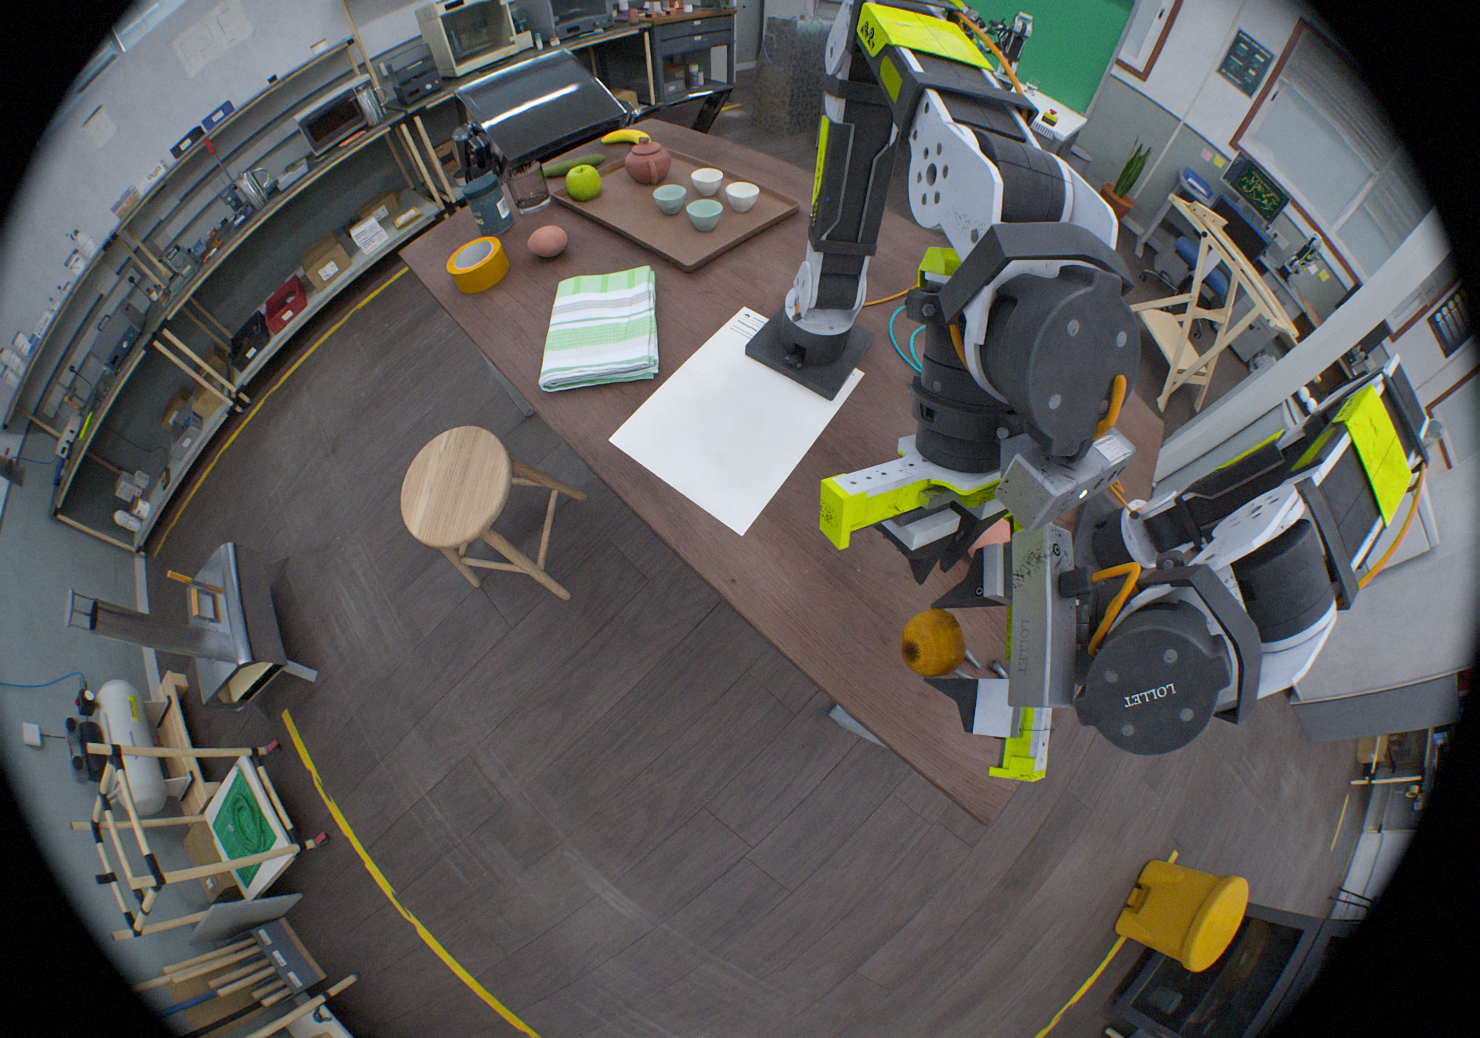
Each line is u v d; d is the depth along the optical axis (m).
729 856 0.921
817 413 0.557
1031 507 0.149
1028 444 0.174
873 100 0.262
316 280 1.533
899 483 0.217
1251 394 0.769
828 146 0.307
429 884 0.821
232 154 0.909
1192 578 0.110
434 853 0.869
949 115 0.139
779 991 0.731
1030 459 0.149
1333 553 0.070
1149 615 0.124
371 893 0.769
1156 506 0.350
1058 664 0.153
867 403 0.564
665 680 1.110
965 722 0.239
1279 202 0.906
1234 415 0.859
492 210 0.680
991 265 0.126
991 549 0.270
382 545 1.243
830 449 0.537
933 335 0.197
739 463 0.529
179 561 1.172
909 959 0.751
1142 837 0.801
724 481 0.520
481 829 0.919
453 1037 0.547
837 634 0.452
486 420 1.423
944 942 0.764
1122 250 2.046
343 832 0.847
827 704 1.082
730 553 0.487
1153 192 1.845
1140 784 0.889
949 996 0.666
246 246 1.342
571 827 0.942
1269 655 0.091
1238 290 1.526
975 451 0.206
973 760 0.391
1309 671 0.730
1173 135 1.375
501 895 0.837
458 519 0.810
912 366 0.586
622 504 1.302
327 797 0.889
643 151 0.709
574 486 1.324
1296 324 1.277
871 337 0.589
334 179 1.558
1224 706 0.096
